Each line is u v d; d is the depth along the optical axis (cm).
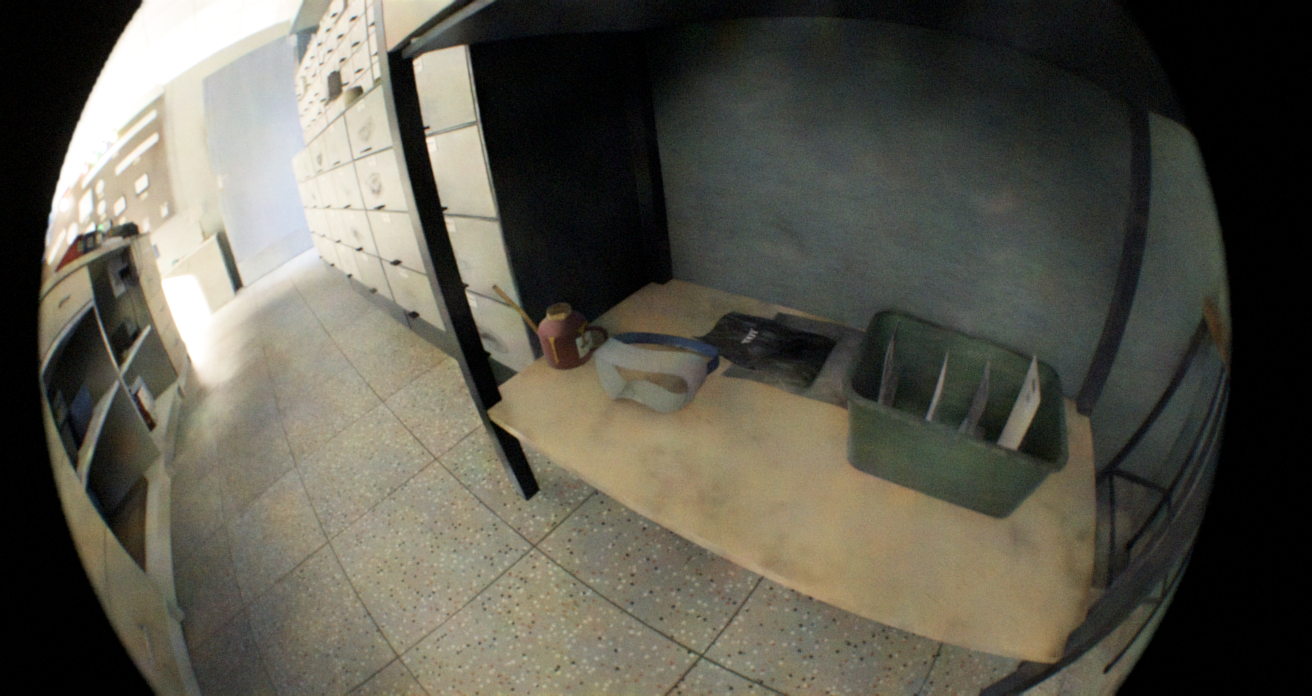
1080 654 11.9
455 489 80.1
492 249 73.0
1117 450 37.2
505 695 44.4
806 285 76.7
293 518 71.8
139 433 64.3
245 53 185.3
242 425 102.8
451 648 50.9
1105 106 20.9
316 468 86.0
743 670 45.6
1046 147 34.2
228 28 178.9
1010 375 41.0
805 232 71.6
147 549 39.4
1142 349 29.4
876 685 37.5
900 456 40.2
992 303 52.7
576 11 38.7
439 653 49.8
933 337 47.9
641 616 55.7
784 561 39.0
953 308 58.5
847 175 61.1
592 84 72.0
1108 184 27.2
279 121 232.4
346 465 86.8
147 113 110.0
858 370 44.3
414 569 63.8
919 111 47.2
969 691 29.2
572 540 68.8
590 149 76.9
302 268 253.4
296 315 175.4
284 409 108.6
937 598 29.7
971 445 31.9
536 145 67.7
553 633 54.0
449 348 118.6
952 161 47.6
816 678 41.7
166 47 94.3
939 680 33.6
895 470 41.8
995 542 31.9
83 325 34.5
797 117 61.3
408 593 59.3
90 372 39.4
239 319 197.2
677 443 55.4
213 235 231.8
